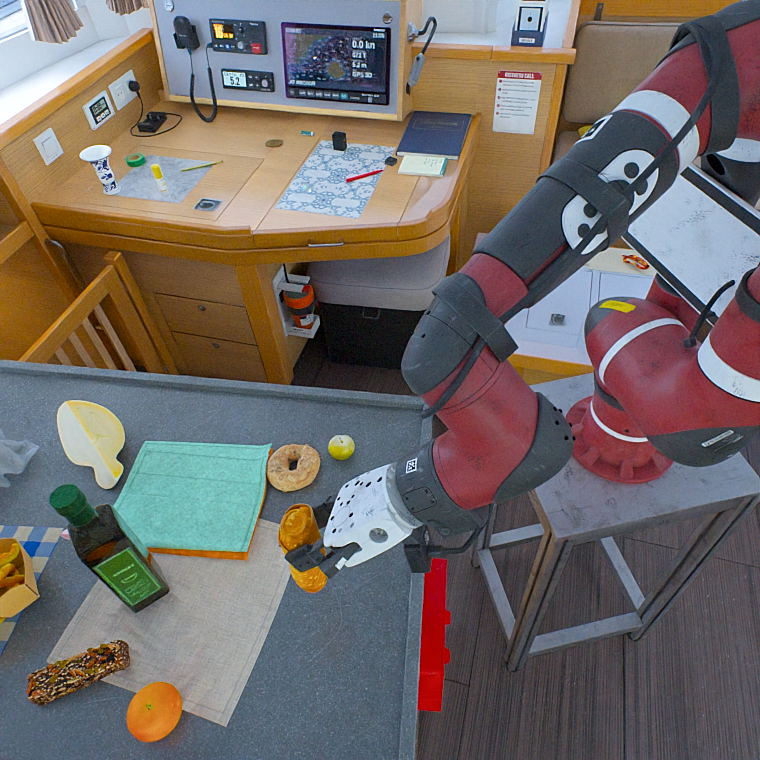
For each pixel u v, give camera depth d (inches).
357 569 35.43
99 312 74.31
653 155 20.55
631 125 20.66
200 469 40.14
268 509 38.40
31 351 65.26
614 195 19.78
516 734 60.83
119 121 86.02
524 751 59.86
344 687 31.23
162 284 79.49
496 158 88.95
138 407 44.72
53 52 83.38
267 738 29.90
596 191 19.98
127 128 87.80
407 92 81.36
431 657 34.09
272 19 79.53
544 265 20.28
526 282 20.21
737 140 27.59
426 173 75.13
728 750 59.34
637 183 19.66
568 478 43.56
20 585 32.58
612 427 41.59
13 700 31.74
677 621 67.41
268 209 71.99
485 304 19.78
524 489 22.30
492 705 62.62
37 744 30.34
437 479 23.15
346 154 79.97
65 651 33.18
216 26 81.16
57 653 33.13
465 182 80.66
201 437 42.55
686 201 30.99
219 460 40.55
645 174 19.61
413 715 29.71
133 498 38.87
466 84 82.31
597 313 34.98
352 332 89.82
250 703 30.97
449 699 63.17
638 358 31.85
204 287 77.65
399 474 24.39
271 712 30.64
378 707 30.54
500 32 84.39
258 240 69.36
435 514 23.93
